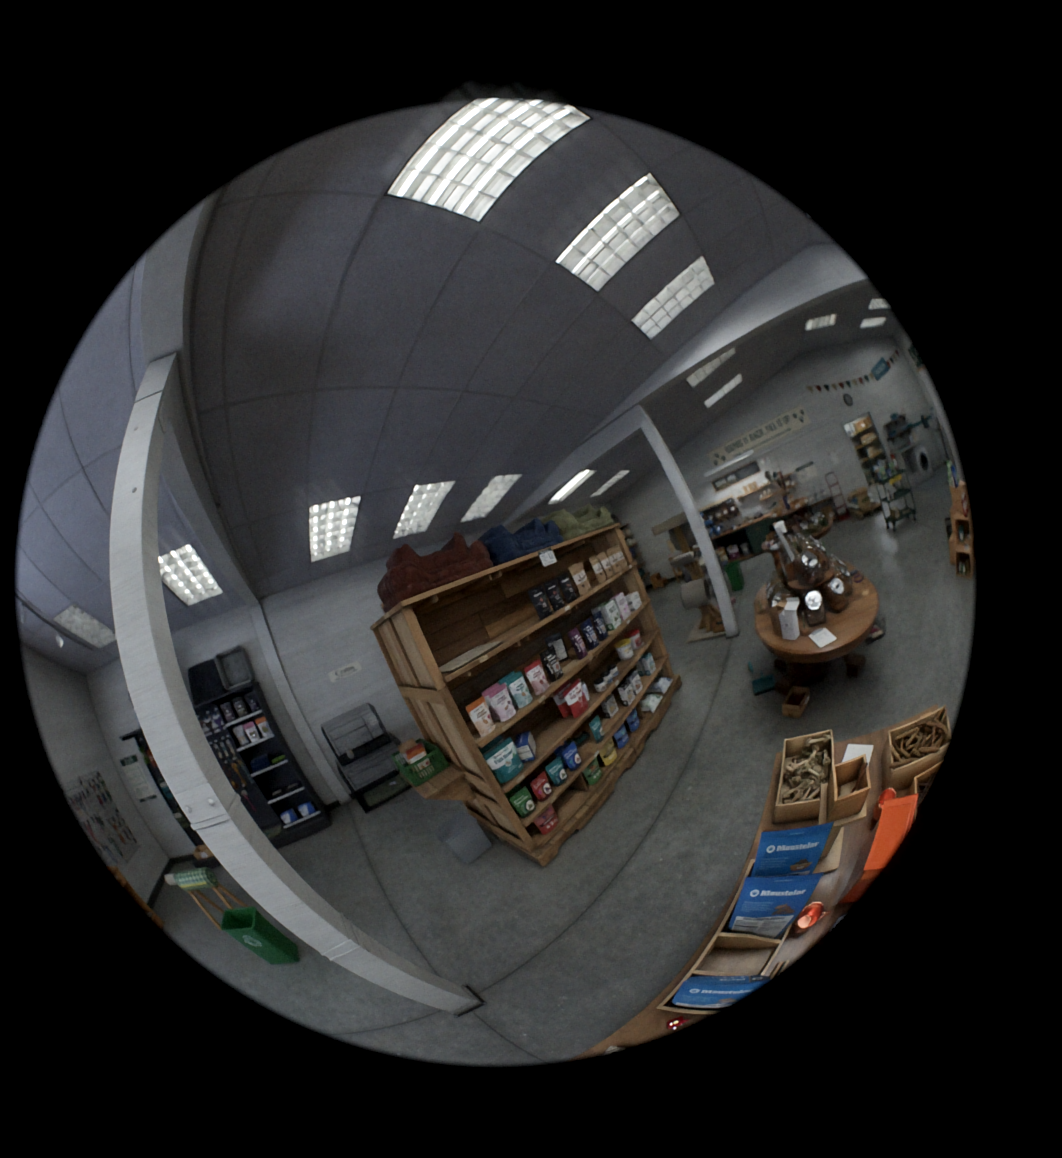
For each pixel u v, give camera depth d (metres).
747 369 3.434
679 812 1.358
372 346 1.362
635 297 1.595
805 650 1.118
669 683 2.845
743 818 0.964
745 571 5.234
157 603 0.484
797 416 3.901
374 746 3.203
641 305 1.703
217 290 0.406
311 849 2.026
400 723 3.974
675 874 0.895
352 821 2.607
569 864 1.362
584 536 2.579
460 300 1.301
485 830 2.018
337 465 2.213
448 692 1.558
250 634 3.105
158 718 0.359
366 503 2.990
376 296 1.033
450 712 1.528
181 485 0.947
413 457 2.710
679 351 2.505
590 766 2.011
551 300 1.512
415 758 1.855
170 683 0.438
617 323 1.910
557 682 1.985
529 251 1.036
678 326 2.066
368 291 0.976
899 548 1.236
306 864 1.737
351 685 3.752
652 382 2.968
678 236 0.835
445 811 2.501
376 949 0.418
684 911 0.608
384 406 1.914
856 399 2.128
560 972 0.505
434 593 1.633
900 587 0.972
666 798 1.556
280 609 3.449
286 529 2.522
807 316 1.507
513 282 1.273
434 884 1.463
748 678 2.238
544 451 3.918
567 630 2.716
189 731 0.439
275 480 1.890
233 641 2.929
